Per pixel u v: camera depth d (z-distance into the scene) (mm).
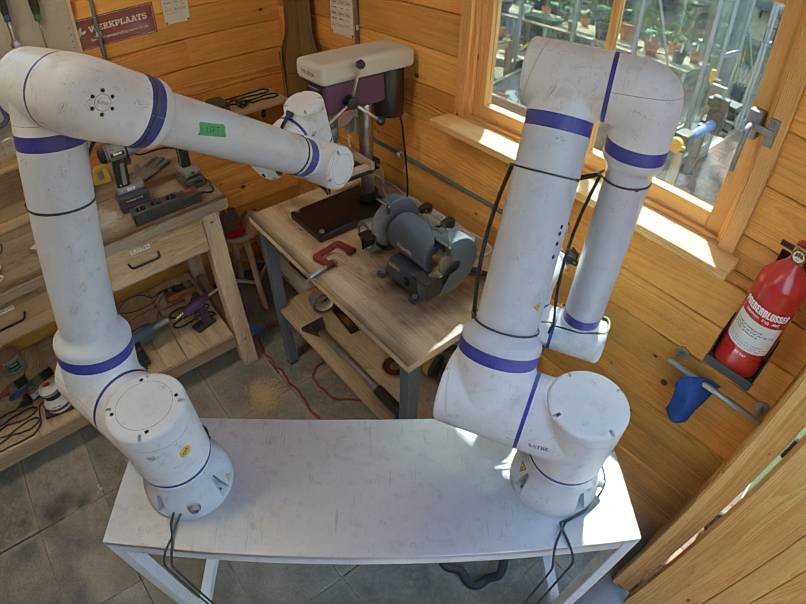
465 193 1622
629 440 1524
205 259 2506
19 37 1416
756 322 917
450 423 962
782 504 881
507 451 1113
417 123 1678
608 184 852
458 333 1356
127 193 1606
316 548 938
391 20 1541
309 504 1009
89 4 1526
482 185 1575
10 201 1665
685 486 1401
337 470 1071
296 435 1134
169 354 2024
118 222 1594
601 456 864
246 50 2054
